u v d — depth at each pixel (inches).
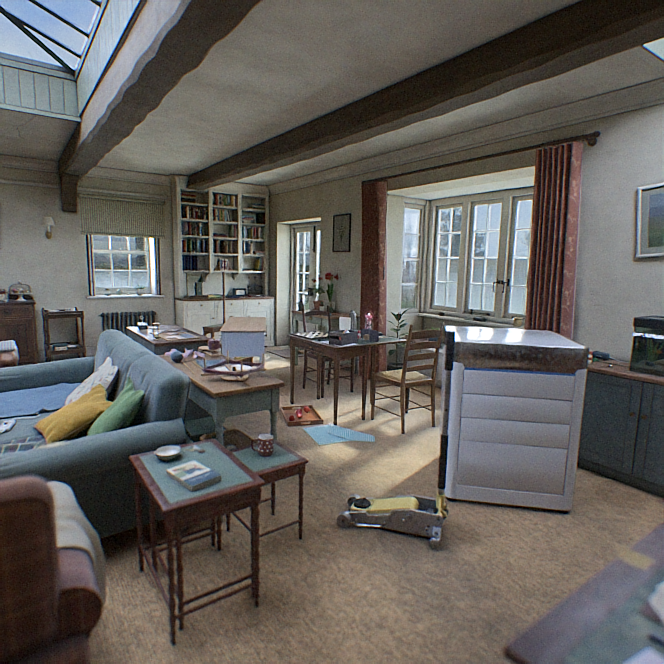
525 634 33.06
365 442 145.56
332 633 69.91
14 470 73.79
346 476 121.89
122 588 78.52
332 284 243.82
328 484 117.24
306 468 126.14
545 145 144.78
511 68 97.27
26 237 235.84
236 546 90.82
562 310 142.06
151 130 176.13
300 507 92.32
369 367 223.76
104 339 139.37
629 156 129.46
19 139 193.78
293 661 64.84
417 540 94.11
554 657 31.15
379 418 168.70
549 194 143.22
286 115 154.81
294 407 179.45
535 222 147.44
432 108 118.38
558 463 103.78
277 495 111.12
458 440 107.12
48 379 139.39
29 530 38.60
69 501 62.09
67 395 128.16
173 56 90.99
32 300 233.80
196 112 153.72
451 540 94.36
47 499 39.55
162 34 83.72
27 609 40.59
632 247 130.40
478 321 211.09
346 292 242.26
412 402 171.25
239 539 93.14
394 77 121.67
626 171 130.34
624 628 33.79
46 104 156.30
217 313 284.18
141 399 90.75
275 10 90.68
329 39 101.89
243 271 298.66
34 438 97.81
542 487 105.20
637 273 129.81
